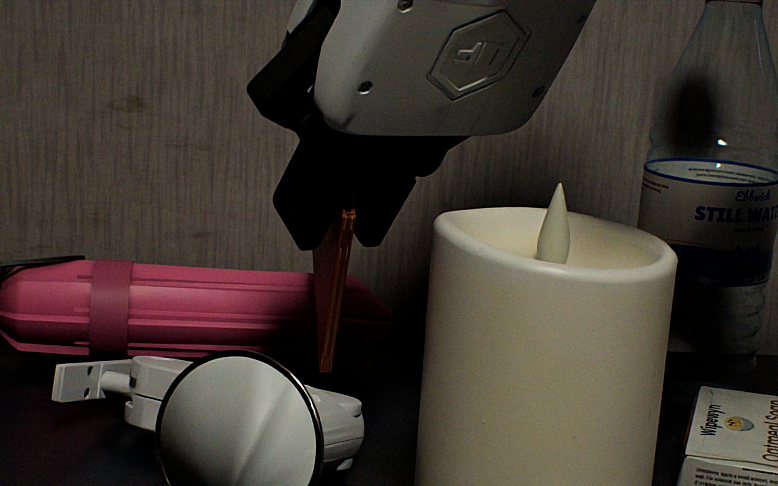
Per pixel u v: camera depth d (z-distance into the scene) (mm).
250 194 755
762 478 519
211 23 729
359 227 588
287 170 562
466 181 757
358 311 690
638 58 741
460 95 517
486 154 753
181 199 754
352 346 693
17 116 739
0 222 754
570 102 747
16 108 738
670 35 739
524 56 515
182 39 731
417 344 756
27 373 681
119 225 757
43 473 566
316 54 498
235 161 749
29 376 677
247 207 757
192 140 745
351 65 483
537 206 762
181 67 735
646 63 742
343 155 536
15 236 757
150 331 679
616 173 758
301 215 562
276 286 690
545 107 747
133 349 688
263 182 753
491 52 505
